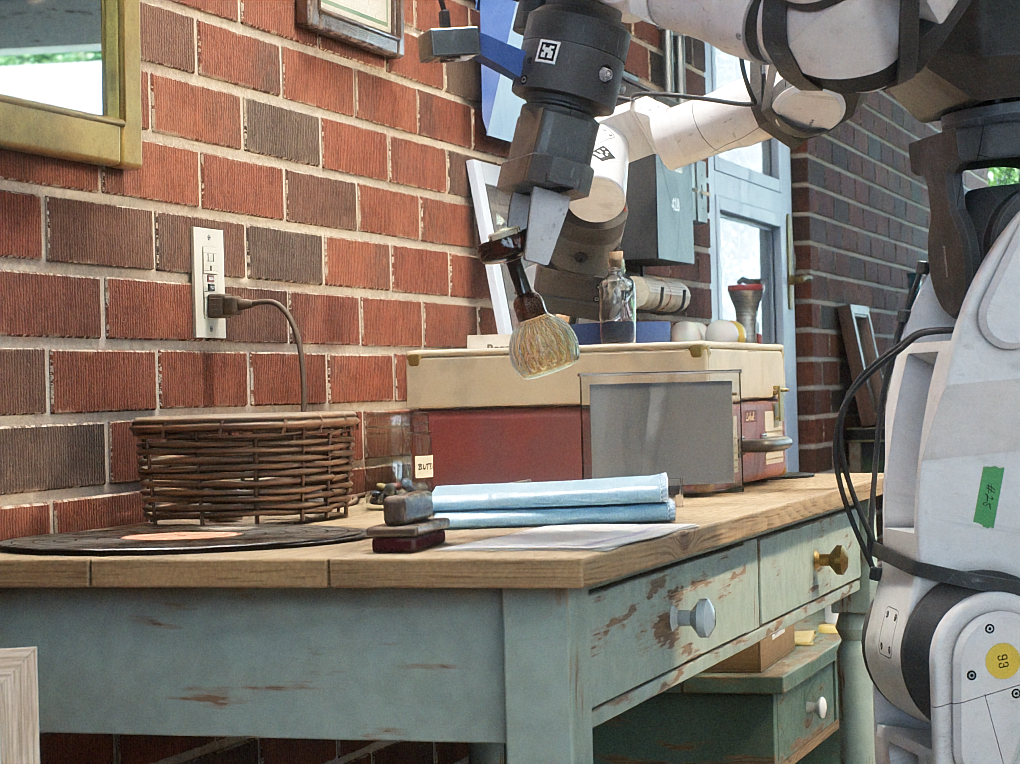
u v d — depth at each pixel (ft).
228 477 6.907
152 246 7.568
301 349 7.793
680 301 13.192
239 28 8.278
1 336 6.685
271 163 8.509
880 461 18.981
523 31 6.438
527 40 6.264
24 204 6.810
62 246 7.009
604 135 8.346
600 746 10.361
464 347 10.434
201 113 7.945
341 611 5.718
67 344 7.047
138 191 7.488
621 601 6.047
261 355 8.355
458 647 5.621
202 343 7.926
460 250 10.443
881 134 21.565
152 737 7.477
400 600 5.668
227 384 8.085
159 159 7.634
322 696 5.735
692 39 14.670
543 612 5.496
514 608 5.519
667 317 13.923
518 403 8.179
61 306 7.000
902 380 6.700
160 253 7.624
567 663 5.478
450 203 10.302
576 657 5.520
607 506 6.633
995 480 6.419
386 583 5.485
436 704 5.640
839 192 19.425
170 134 7.727
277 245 8.517
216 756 7.917
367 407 9.335
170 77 7.746
